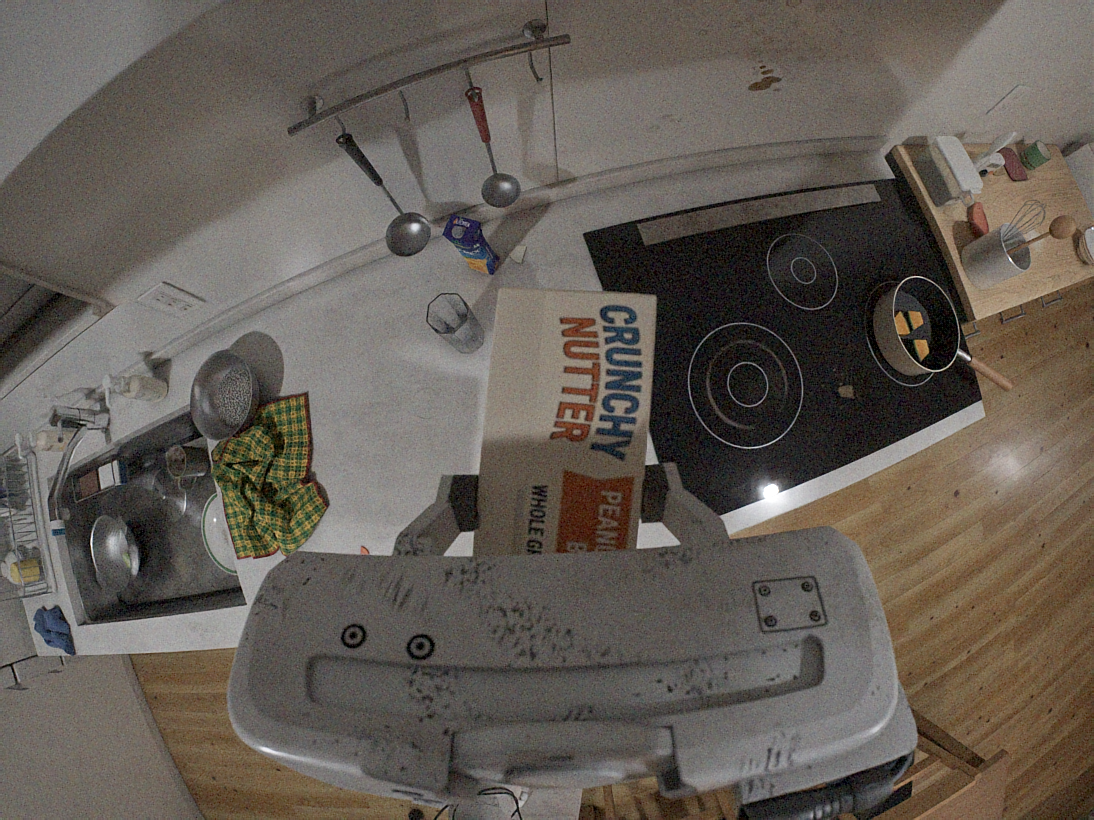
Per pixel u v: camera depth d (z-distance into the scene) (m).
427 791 0.084
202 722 1.543
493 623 0.120
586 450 0.175
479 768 0.094
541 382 0.179
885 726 0.081
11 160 0.051
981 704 1.355
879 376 0.717
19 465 0.809
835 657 0.098
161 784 1.372
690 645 0.109
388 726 0.093
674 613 0.118
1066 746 1.241
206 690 1.558
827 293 0.736
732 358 0.735
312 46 0.325
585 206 0.777
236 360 0.749
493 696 0.105
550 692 0.105
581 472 0.174
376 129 0.484
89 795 0.977
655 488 0.168
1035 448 1.464
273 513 0.711
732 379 0.732
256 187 0.490
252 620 0.115
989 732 1.327
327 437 0.761
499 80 0.466
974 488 1.476
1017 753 1.285
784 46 0.463
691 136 0.675
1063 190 0.732
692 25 0.420
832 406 0.718
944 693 1.386
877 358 0.721
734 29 0.429
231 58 0.292
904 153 0.762
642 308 0.176
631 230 0.763
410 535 0.156
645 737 0.085
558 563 0.135
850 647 0.099
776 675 0.100
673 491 0.166
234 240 0.572
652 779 1.445
